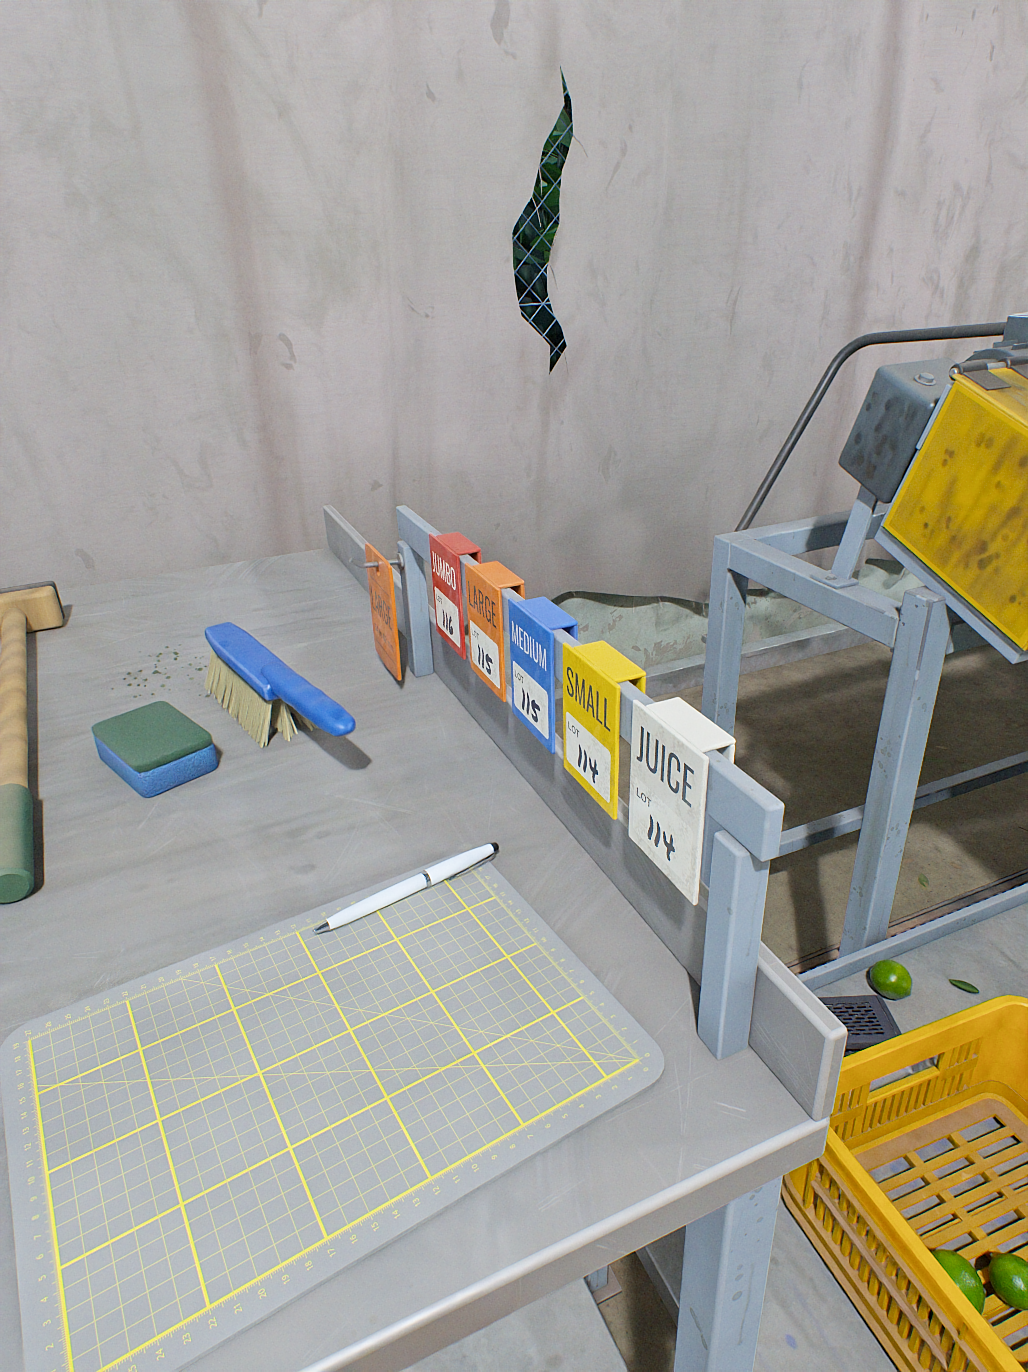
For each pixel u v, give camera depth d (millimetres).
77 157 1462
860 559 2604
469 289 1807
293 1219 395
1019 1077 952
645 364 2090
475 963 527
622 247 1918
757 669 2669
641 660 2540
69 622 1026
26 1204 407
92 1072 468
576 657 519
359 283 1726
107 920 576
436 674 878
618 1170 414
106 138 1468
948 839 1929
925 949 1197
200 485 1766
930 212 2225
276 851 634
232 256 1610
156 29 1441
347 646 944
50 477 1640
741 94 1899
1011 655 914
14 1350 357
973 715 2398
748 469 2320
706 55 1857
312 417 1802
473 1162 416
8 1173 423
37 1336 359
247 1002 506
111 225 1518
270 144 1583
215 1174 415
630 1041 474
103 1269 380
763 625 2680
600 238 1885
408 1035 482
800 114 1949
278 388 1760
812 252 2101
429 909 570
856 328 2269
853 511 1104
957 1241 861
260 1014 498
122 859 632
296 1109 444
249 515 1829
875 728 2353
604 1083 451
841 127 2002
